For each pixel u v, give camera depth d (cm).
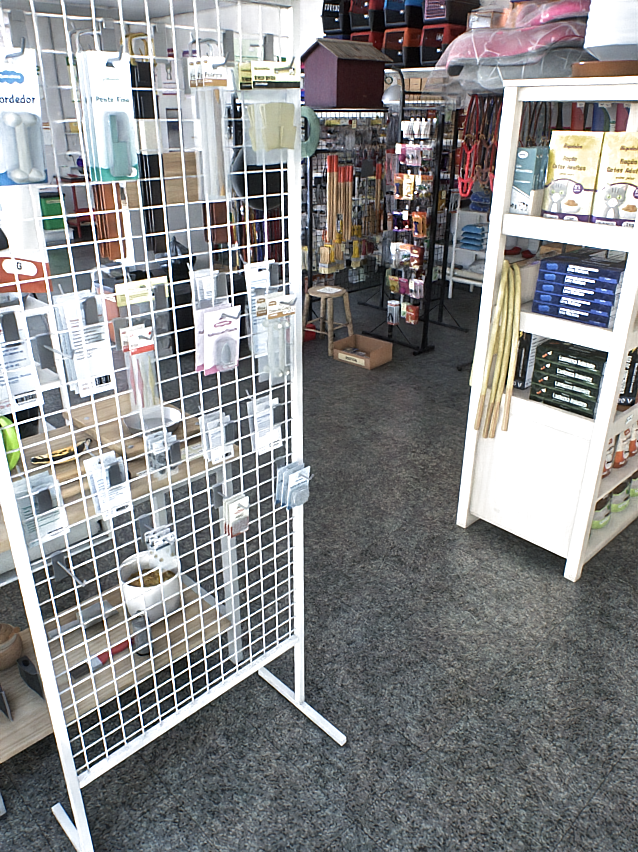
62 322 127.0
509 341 259.0
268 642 243.9
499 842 177.5
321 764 198.5
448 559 289.4
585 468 256.5
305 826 181.3
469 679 228.4
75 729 209.5
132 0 812.7
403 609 260.3
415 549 295.9
